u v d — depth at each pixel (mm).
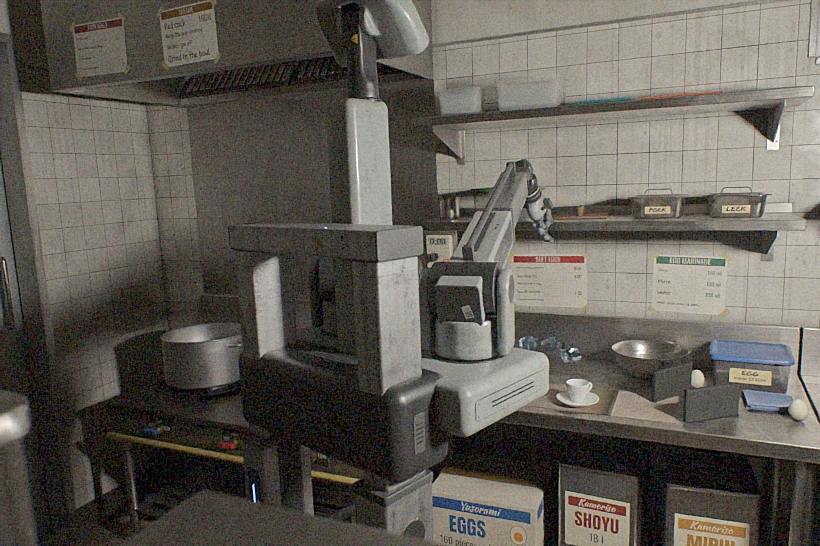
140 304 2920
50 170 2496
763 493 2061
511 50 2175
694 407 1601
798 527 1507
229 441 2207
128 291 2856
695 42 1937
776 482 1981
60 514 2643
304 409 1158
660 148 2026
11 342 2508
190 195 2886
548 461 2358
